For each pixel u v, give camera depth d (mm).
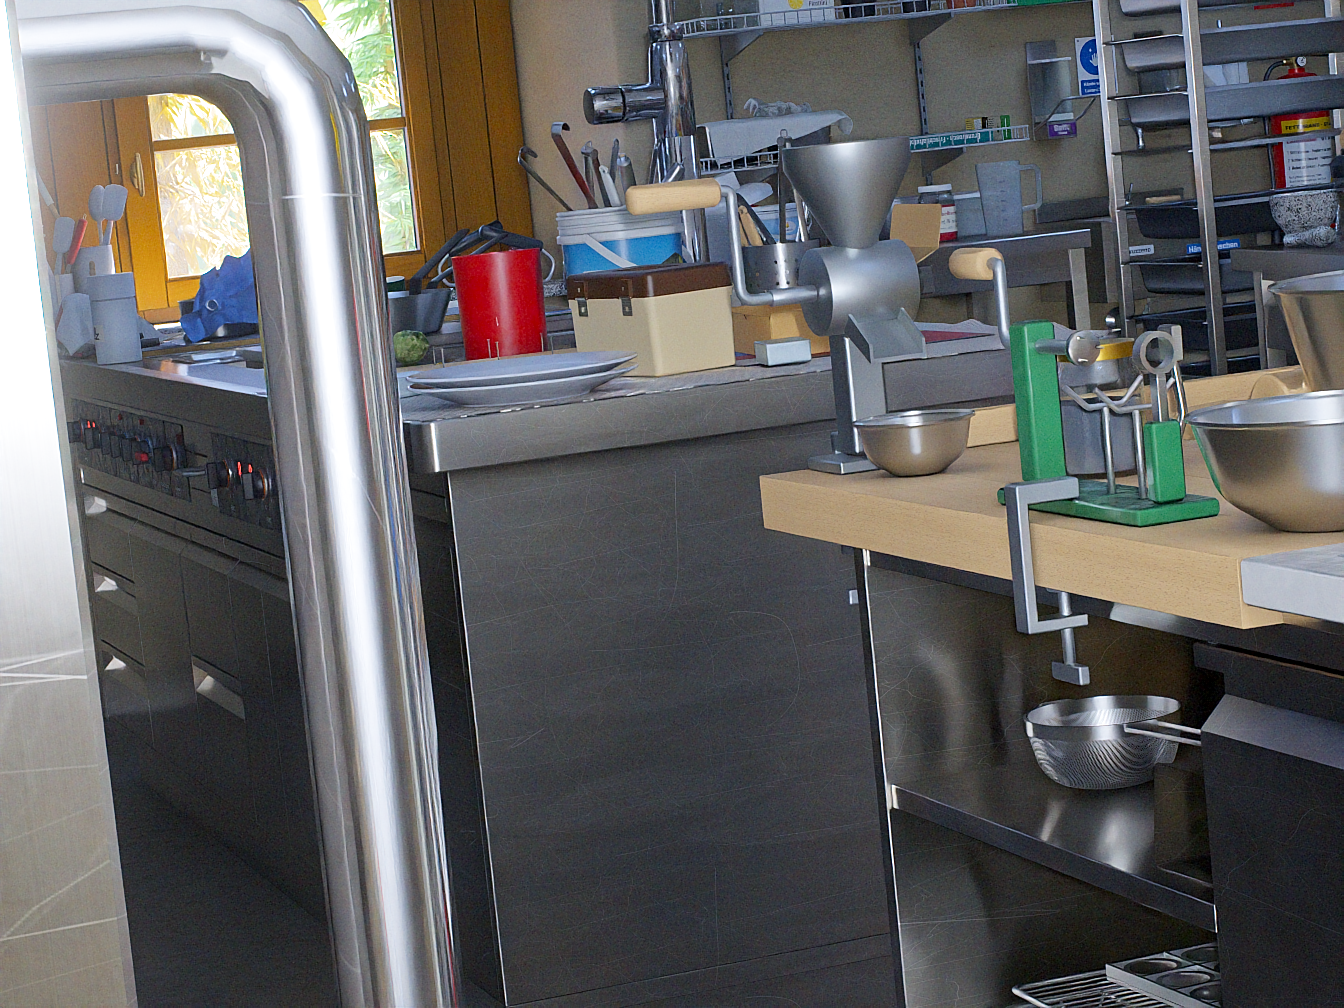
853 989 4386
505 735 4141
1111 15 8456
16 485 388
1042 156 8418
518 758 4149
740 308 4672
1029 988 3024
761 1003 4342
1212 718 2377
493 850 4147
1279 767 2278
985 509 2606
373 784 447
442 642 4220
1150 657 3042
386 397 445
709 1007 4317
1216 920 2396
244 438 5186
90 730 393
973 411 2906
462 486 4098
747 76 8127
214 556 5615
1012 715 2998
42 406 388
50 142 7864
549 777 4165
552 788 4168
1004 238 7708
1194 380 3162
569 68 8129
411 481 4258
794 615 4264
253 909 5521
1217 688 3069
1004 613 2988
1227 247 8201
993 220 8384
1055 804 2806
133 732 6540
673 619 4207
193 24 430
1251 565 2186
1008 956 3015
